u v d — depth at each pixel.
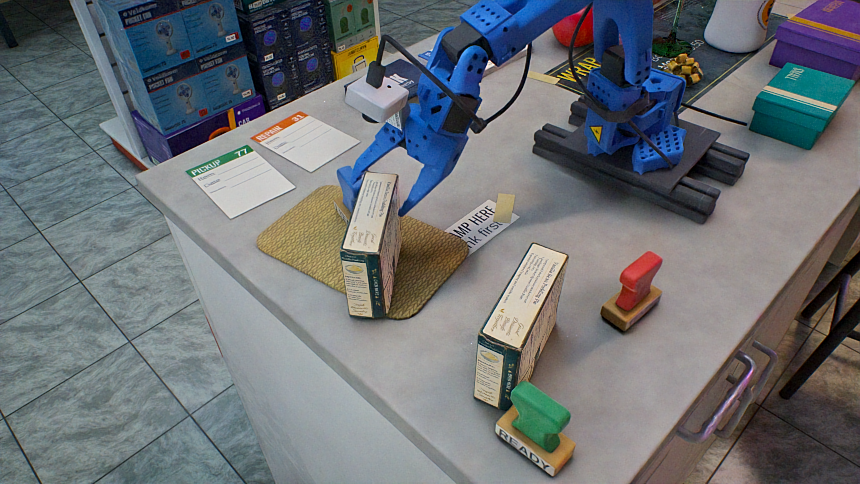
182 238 0.783
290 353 0.690
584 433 0.489
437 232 0.661
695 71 0.873
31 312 1.831
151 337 1.749
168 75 1.873
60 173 2.340
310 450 0.875
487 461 0.475
